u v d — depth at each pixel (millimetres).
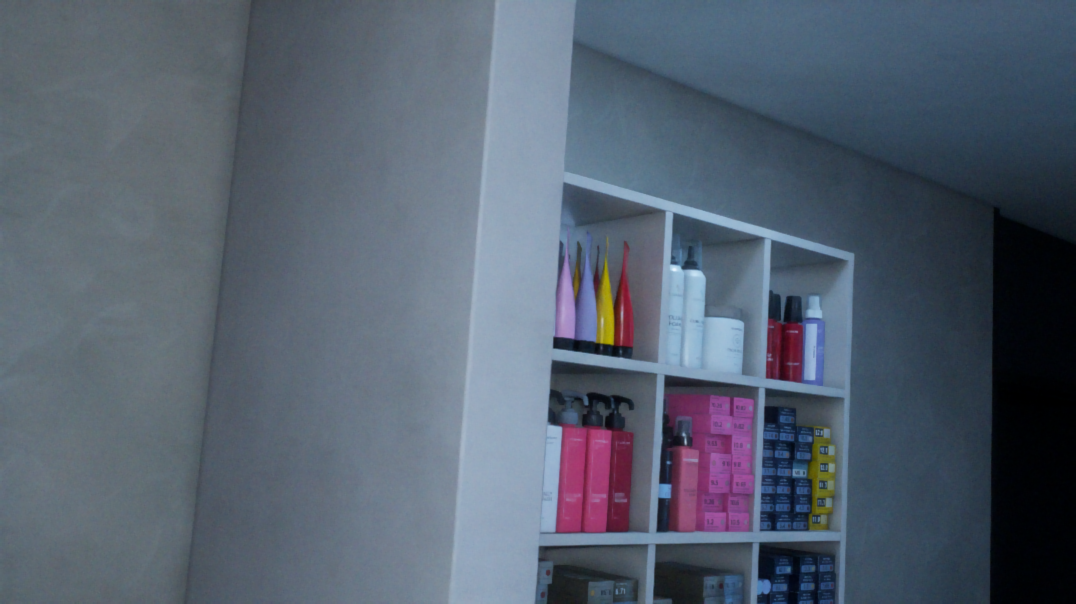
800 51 1836
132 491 1323
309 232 1222
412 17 1104
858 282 2391
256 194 1356
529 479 975
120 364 1323
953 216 2685
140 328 1341
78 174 1304
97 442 1299
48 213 1278
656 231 1618
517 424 970
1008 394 4120
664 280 1596
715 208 2084
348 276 1134
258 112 1388
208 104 1418
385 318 1061
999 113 2086
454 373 953
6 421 1234
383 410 1039
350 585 1042
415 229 1040
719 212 2091
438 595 924
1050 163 2399
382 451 1030
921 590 2483
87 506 1287
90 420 1295
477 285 950
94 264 1310
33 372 1257
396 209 1074
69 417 1280
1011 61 1817
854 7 1642
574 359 1468
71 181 1298
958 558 2600
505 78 986
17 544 1234
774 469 1753
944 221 2655
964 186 2646
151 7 1376
